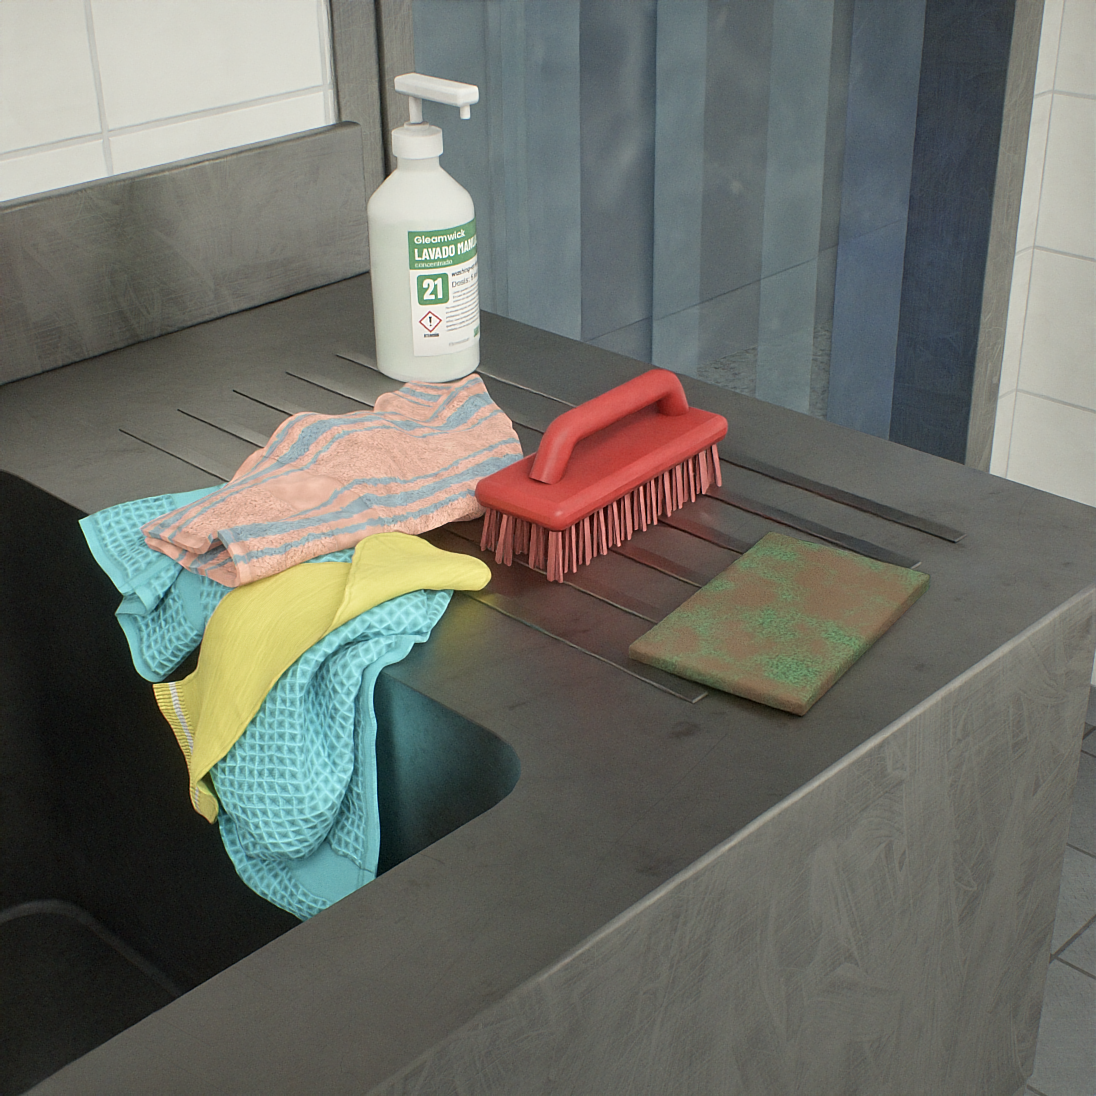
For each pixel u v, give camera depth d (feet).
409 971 2.139
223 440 3.599
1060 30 7.014
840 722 2.619
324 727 2.834
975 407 7.429
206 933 3.526
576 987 2.191
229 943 3.467
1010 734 2.959
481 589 2.998
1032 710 2.995
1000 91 6.800
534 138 10.337
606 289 11.056
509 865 2.322
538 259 10.666
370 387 3.848
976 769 2.903
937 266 7.274
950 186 7.100
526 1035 2.143
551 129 10.305
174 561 3.050
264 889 3.073
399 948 2.177
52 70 3.883
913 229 7.295
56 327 3.931
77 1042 3.570
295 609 2.833
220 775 2.863
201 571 2.954
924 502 3.289
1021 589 2.980
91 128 3.997
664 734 2.597
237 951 3.453
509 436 3.424
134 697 3.416
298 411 3.718
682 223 11.292
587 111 10.438
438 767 2.747
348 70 4.450
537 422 3.646
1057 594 2.963
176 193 4.050
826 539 3.153
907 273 7.391
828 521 3.223
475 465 3.279
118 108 4.032
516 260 10.705
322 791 2.813
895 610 2.870
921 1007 3.051
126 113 4.051
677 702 2.675
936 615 2.904
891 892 2.813
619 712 2.653
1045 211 7.332
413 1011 2.076
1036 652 2.898
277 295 4.360
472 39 9.876
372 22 4.458
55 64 3.883
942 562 3.072
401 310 3.779
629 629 2.878
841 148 12.043
